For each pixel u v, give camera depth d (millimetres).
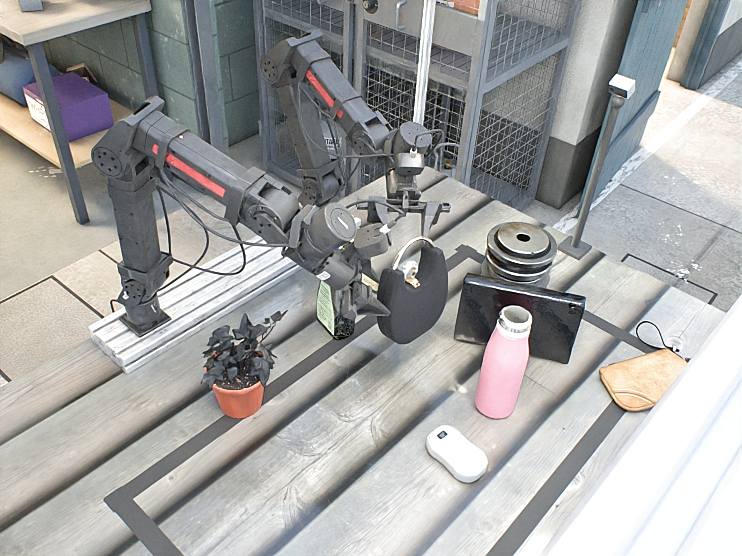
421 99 1735
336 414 1202
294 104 1377
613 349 1354
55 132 2544
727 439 103
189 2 2499
